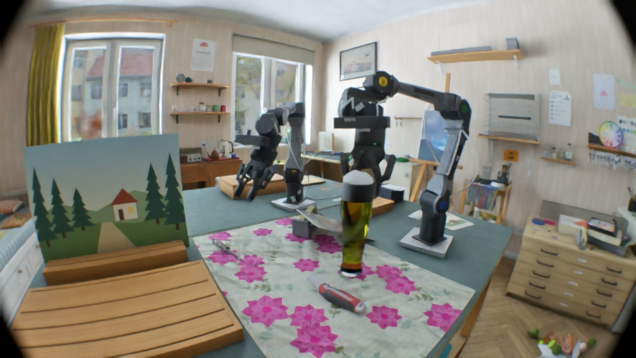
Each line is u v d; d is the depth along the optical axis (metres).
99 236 0.458
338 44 3.400
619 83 0.868
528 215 1.719
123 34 1.959
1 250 0.673
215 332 0.317
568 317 0.930
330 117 3.738
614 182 1.030
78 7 1.404
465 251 0.639
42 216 0.351
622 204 0.964
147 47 2.286
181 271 0.472
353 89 0.533
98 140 0.442
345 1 2.274
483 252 0.622
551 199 1.536
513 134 1.753
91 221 0.443
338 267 0.584
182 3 2.055
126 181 0.499
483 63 1.889
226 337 0.319
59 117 1.719
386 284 0.507
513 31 1.568
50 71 1.398
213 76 2.737
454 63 2.130
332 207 1.069
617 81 0.881
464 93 2.109
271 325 0.379
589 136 1.196
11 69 1.077
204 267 0.501
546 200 1.573
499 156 1.916
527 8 1.383
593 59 1.023
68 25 1.444
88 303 0.298
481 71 1.923
